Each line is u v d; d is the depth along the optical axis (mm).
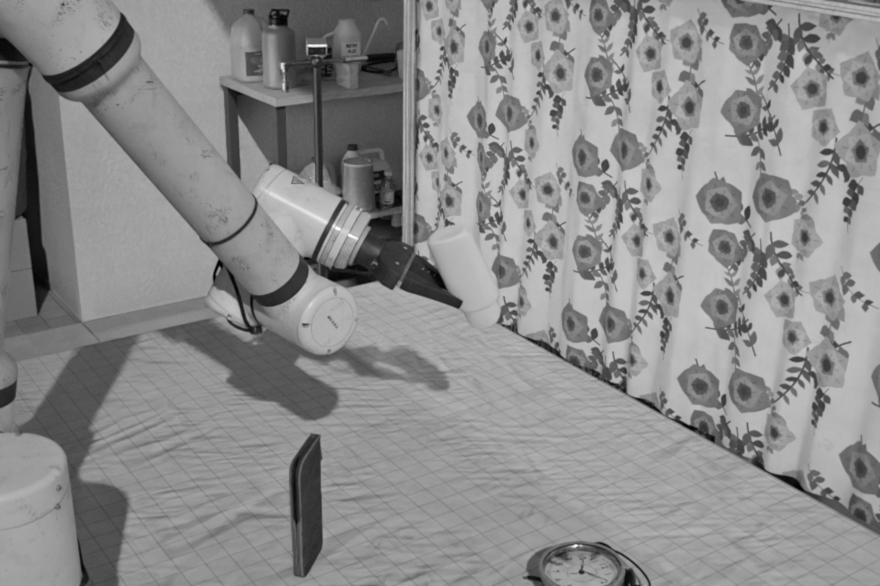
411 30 2568
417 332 2472
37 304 4570
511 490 1875
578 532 1763
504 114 2390
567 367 2320
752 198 1876
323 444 2006
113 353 2342
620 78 2081
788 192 1804
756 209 1863
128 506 1807
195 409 2120
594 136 2153
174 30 4256
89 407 2118
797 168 1784
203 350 2365
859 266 1719
